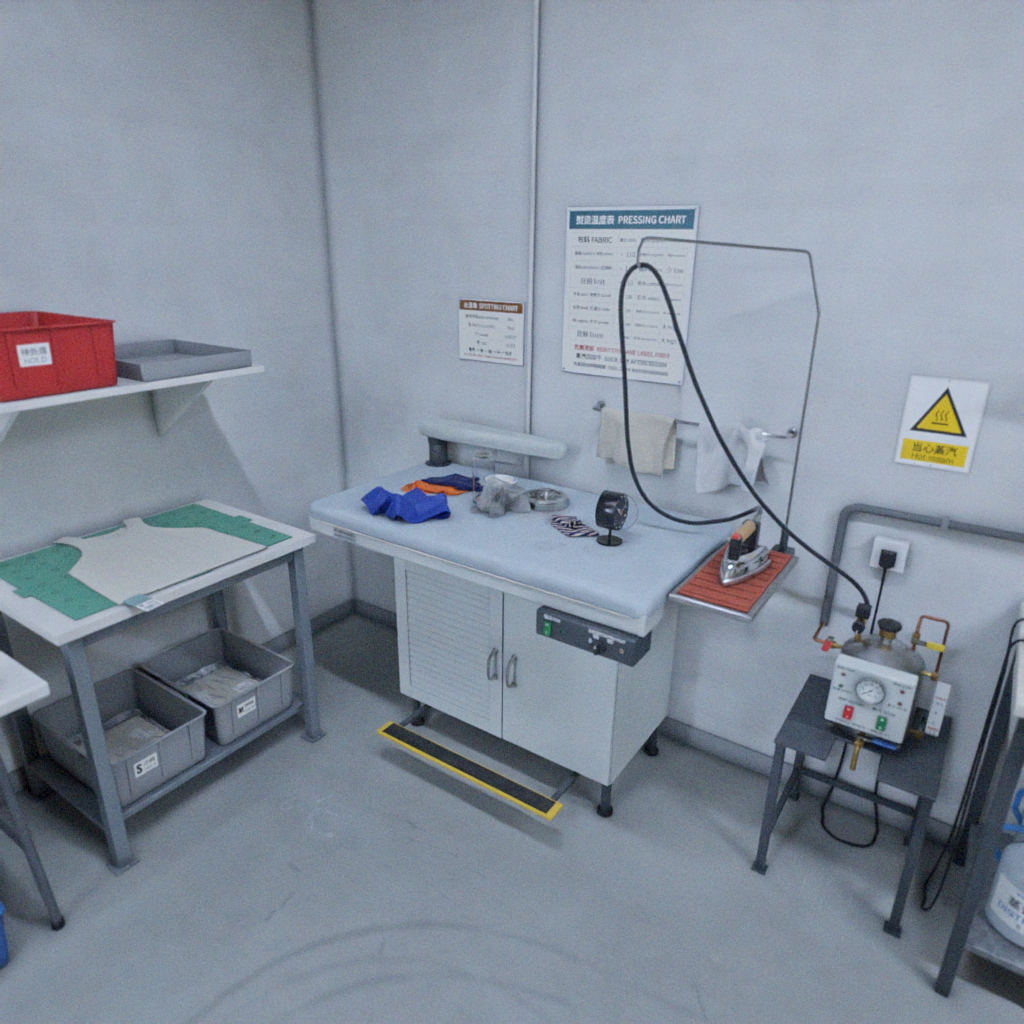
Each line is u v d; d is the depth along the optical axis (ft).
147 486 8.337
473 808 7.684
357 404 10.284
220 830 7.358
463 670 8.061
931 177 5.797
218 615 9.168
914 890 6.771
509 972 5.965
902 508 6.619
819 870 6.975
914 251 6.003
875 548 6.740
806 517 7.138
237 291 8.759
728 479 7.253
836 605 7.219
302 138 9.055
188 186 7.995
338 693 9.601
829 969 6.023
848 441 6.717
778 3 6.047
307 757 8.409
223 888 6.703
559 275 7.909
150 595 6.493
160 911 6.466
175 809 7.621
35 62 6.594
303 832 7.346
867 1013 5.681
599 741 7.188
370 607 11.391
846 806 7.752
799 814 7.658
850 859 7.104
